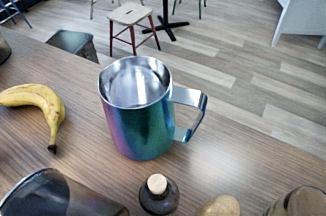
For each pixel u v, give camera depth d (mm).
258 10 2629
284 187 247
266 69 1895
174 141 299
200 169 271
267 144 287
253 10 2630
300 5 1721
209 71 1906
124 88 288
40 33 2545
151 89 298
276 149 281
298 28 1902
